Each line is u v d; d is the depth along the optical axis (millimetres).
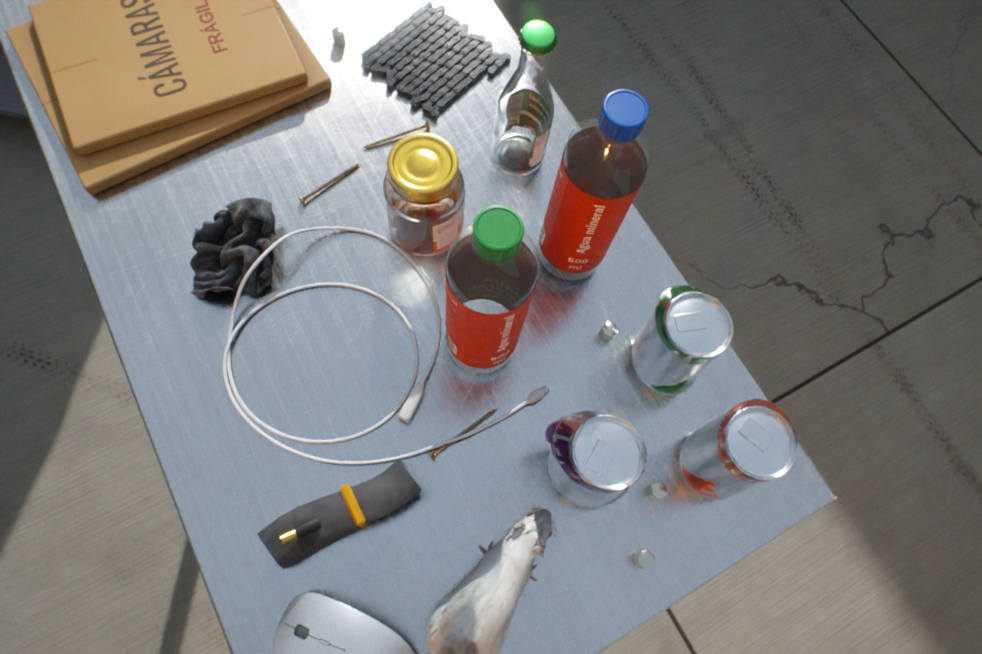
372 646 489
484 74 712
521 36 523
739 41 1853
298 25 720
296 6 729
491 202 656
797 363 1520
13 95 1501
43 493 1323
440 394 584
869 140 1758
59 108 648
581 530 550
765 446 485
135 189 638
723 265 1598
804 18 1899
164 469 548
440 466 562
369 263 625
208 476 548
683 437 583
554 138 688
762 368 1510
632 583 538
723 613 1320
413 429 572
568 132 691
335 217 640
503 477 562
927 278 1620
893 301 1591
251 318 598
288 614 505
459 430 574
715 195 1668
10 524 1299
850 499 1416
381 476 527
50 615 1248
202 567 523
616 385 597
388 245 633
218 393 573
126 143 639
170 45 666
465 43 717
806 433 1462
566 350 606
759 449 485
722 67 1816
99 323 1454
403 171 541
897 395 1507
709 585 1337
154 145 640
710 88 1788
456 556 537
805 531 1386
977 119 1806
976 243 1664
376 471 557
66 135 638
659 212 1640
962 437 1480
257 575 523
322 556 531
